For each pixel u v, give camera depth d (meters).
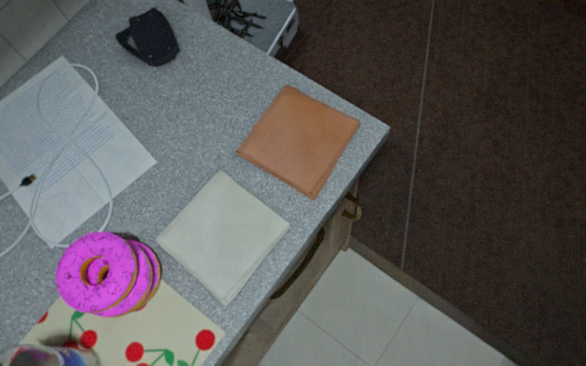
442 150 1.726
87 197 0.768
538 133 1.719
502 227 1.610
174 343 0.676
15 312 0.711
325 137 0.764
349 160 0.754
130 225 0.745
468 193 1.661
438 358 1.482
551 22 1.880
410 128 1.767
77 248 0.624
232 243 0.715
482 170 1.687
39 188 0.776
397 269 1.586
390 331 1.522
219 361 0.680
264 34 1.807
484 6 1.932
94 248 0.623
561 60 1.817
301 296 1.358
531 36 1.865
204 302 0.693
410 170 1.709
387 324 1.530
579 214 1.604
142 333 0.684
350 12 1.976
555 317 1.497
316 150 0.757
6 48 0.827
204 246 0.717
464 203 1.650
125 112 0.819
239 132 0.788
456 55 1.862
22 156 0.805
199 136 0.791
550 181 1.653
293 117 0.782
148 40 0.839
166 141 0.793
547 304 1.512
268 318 1.080
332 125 0.771
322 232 0.829
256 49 0.843
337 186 0.740
